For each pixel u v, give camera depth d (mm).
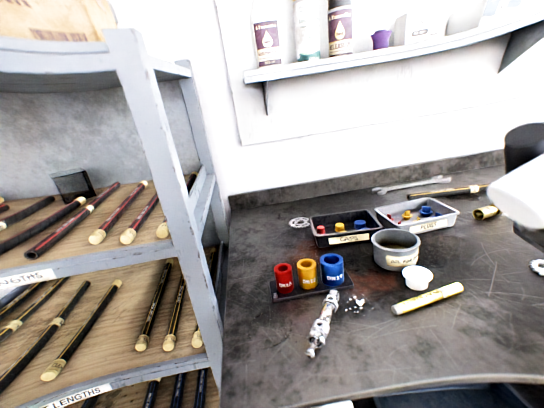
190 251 522
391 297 549
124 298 859
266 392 416
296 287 597
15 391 653
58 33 434
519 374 410
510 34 931
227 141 962
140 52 399
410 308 505
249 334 514
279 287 585
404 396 1041
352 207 929
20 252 574
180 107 879
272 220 921
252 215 979
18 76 436
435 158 1072
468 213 797
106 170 926
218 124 938
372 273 619
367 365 432
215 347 615
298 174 1034
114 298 866
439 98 974
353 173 1057
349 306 542
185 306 788
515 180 346
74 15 431
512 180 349
